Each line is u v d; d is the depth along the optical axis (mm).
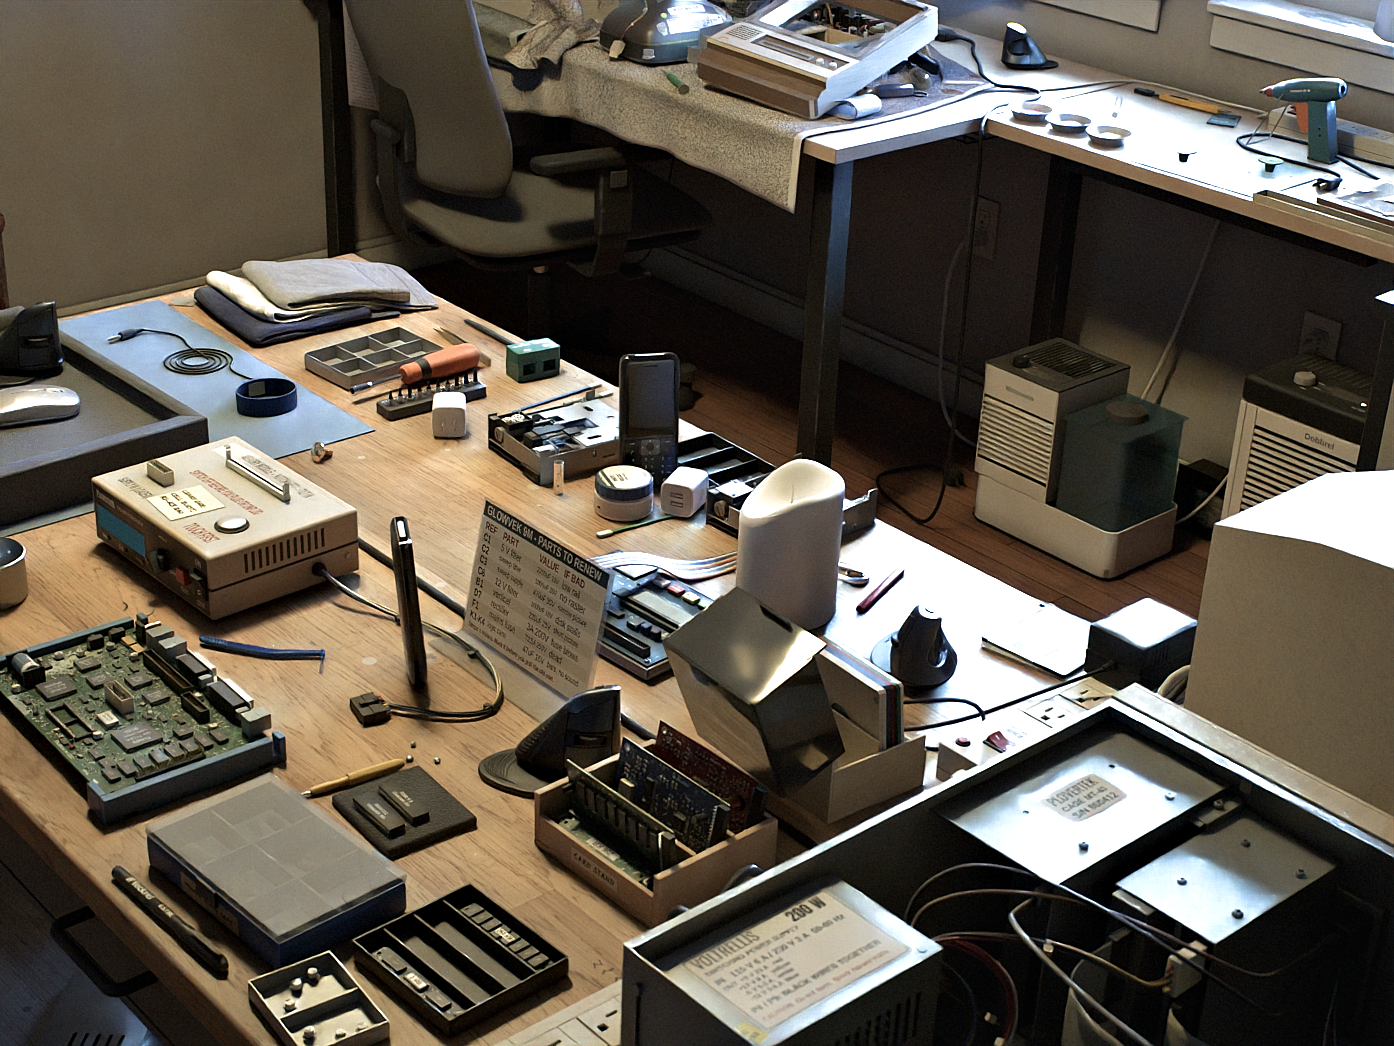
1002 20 3837
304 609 1821
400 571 1654
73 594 1827
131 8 4096
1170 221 3675
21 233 4115
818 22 3843
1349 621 1390
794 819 1569
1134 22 3605
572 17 3707
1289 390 3196
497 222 3735
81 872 1481
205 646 1758
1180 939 1160
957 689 1746
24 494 1934
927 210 4109
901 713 1575
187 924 1413
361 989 1354
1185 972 1139
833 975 1088
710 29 3520
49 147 4088
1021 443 3600
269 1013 1334
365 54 3787
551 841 1509
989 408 3634
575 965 1407
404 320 2432
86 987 2141
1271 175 3149
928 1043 1138
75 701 1644
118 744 1592
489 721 1672
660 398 2027
